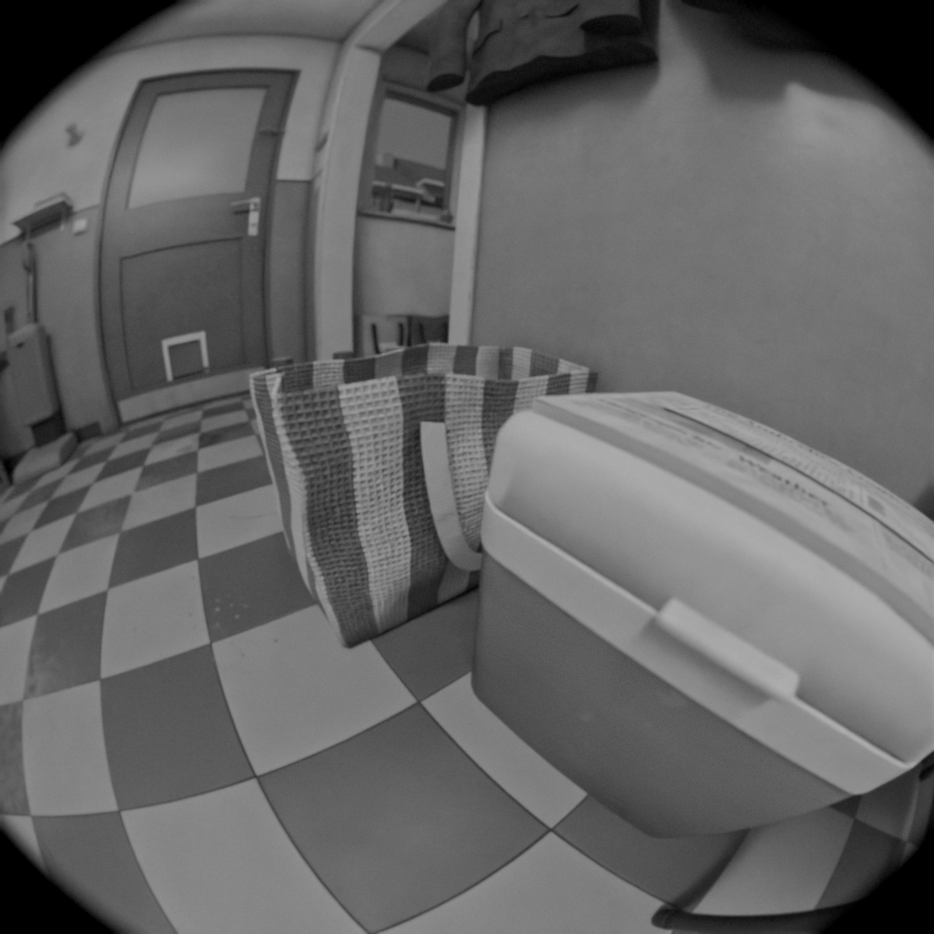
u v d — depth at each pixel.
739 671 0.082
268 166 0.862
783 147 0.102
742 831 0.120
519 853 0.158
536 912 0.095
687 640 0.099
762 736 0.080
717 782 0.100
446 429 0.295
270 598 0.413
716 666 0.100
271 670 0.314
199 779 0.166
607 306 0.393
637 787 0.154
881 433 0.168
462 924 0.085
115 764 0.125
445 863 0.148
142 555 0.428
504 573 0.198
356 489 0.258
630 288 0.357
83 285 0.590
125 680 0.226
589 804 0.200
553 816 0.192
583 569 0.147
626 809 0.170
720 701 0.099
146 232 0.689
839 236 0.123
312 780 0.208
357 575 0.301
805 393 0.236
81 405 0.829
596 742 0.177
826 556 0.072
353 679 0.325
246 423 1.060
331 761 0.232
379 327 1.464
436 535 0.331
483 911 0.100
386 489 0.275
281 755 0.224
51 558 0.335
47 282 0.424
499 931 0.077
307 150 0.905
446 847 0.164
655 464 0.131
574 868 0.137
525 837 0.174
